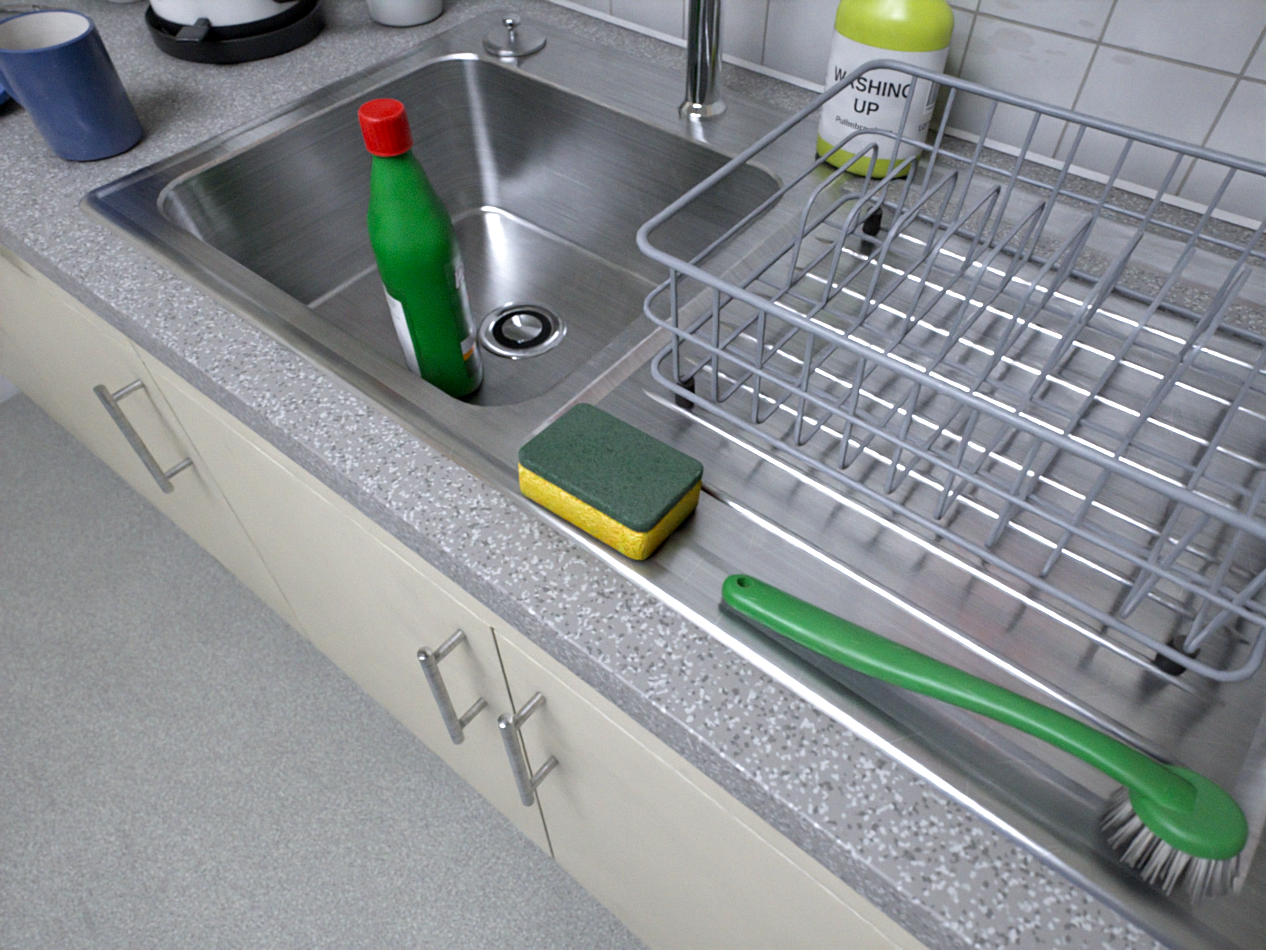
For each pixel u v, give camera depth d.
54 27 0.771
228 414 0.798
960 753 0.417
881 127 0.714
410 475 0.540
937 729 0.425
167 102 0.858
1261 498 0.492
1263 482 0.499
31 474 1.758
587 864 0.991
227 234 0.820
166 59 0.919
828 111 0.736
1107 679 0.448
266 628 1.517
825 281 0.666
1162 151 0.702
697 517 0.520
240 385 0.596
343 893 1.235
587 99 0.856
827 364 0.607
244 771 1.352
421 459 0.549
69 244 0.705
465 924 1.206
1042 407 0.576
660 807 0.676
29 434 1.831
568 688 0.646
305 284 0.907
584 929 1.199
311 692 1.436
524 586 0.485
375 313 0.913
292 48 0.929
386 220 0.687
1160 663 0.447
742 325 0.597
